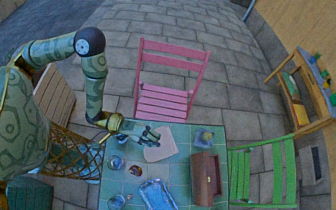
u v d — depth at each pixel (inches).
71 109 50.40
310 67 42.99
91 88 11.74
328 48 39.11
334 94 32.01
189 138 25.67
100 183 19.28
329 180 29.31
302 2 50.31
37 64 9.76
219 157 22.77
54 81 37.16
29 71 10.21
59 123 41.98
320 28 42.01
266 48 92.67
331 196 24.65
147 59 35.32
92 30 9.24
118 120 14.03
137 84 39.35
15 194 16.86
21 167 7.40
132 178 20.70
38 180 33.45
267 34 90.20
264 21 92.13
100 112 14.64
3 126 5.72
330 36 36.36
